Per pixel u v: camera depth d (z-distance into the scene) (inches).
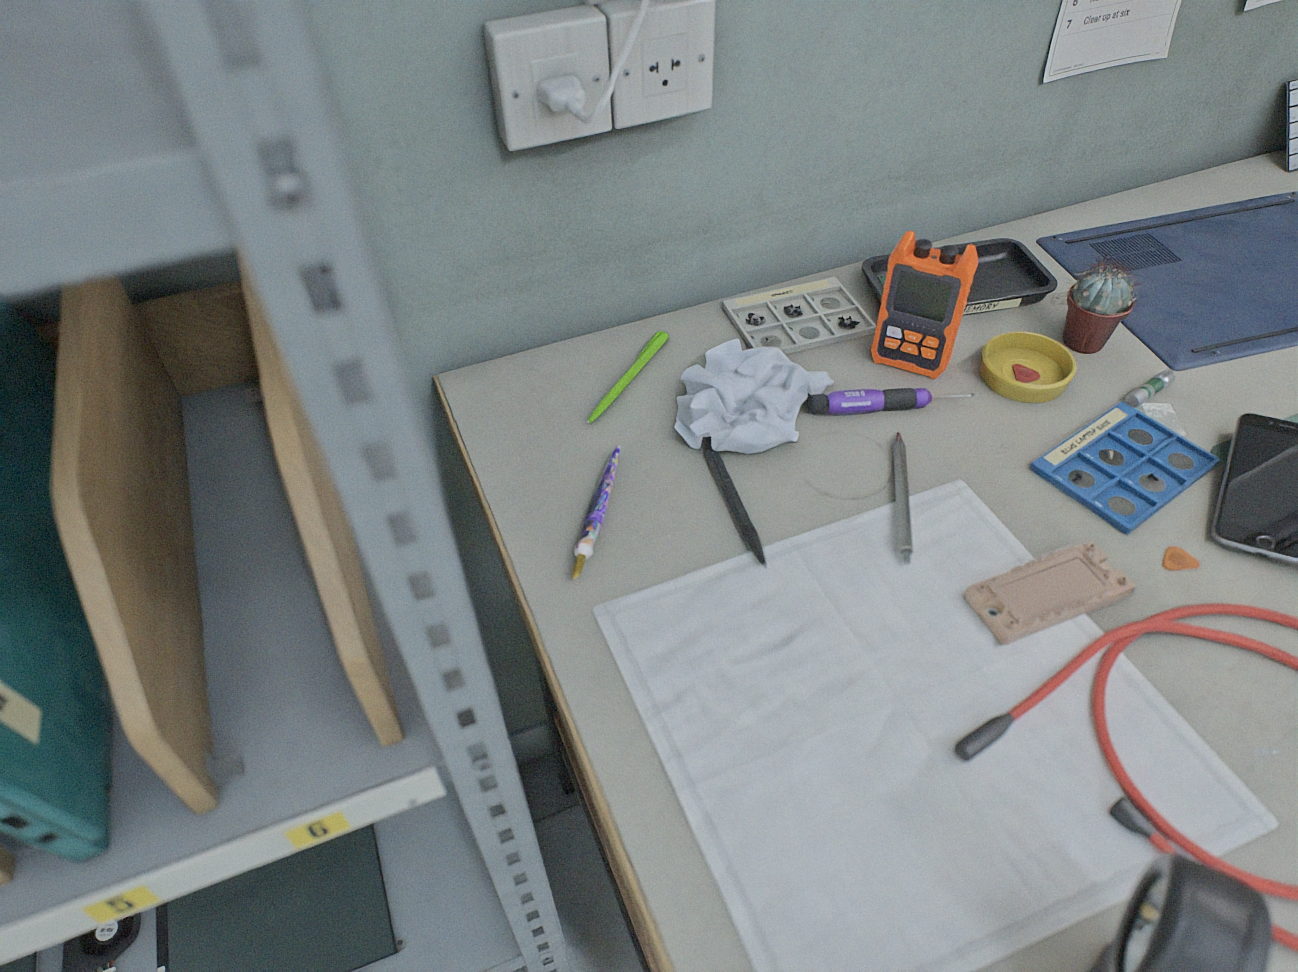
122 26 12.03
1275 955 18.78
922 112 33.29
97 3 12.65
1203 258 35.82
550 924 28.53
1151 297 34.15
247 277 21.28
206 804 18.80
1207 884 14.78
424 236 29.07
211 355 27.50
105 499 18.03
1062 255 36.20
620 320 34.48
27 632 18.40
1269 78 39.15
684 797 21.34
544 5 25.69
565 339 34.09
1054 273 35.61
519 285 31.69
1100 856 20.19
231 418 27.39
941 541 26.46
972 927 19.25
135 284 26.60
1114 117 37.19
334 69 24.73
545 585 25.76
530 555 26.52
